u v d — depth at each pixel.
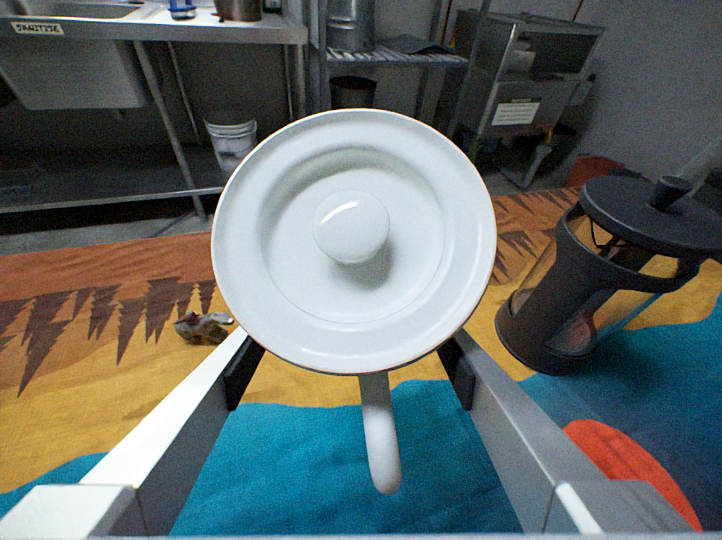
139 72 1.198
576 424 0.312
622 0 1.974
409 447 0.287
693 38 1.689
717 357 0.383
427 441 0.291
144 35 1.077
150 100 1.277
